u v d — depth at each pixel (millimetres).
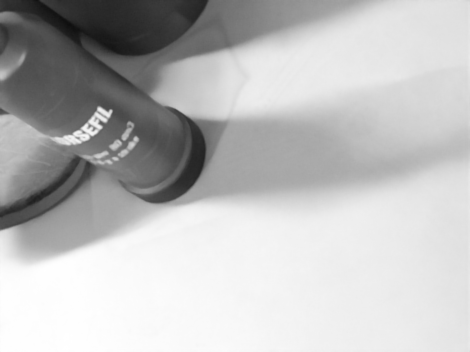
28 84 496
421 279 522
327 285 541
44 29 501
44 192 624
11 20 498
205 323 564
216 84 605
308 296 544
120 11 582
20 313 617
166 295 579
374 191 546
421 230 529
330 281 541
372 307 528
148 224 597
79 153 548
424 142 542
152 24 597
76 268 609
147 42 609
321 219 554
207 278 572
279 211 565
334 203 553
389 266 530
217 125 597
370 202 545
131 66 635
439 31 556
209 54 613
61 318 604
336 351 529
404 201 537
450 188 529
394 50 564
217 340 559
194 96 609
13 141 584
